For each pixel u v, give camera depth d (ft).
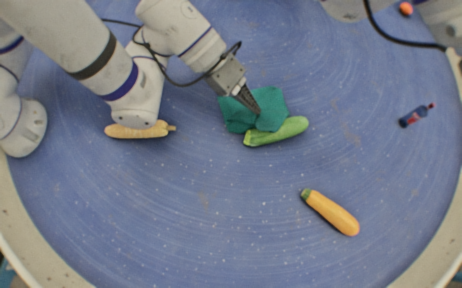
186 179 2.035
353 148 2.197
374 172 2.142
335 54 2.508
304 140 2.189
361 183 2.105
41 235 1.801
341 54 2.516
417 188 2.121
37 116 1.962
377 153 2.199
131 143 2.095
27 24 0.693
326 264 1.889
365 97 2.372
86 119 2.136
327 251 1.921
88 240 1.835
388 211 2.041
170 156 2.082
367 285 1.839
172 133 2.140
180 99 2.237
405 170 2.168
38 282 1.374
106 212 1.914
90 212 1.903
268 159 2.121
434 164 2.210
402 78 2.503
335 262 1.895
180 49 1.507
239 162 2.100
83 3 0.864
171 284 1.787
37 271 1.457
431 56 2.693
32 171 1.959
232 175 2.066
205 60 1.554
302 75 2.389
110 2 2.594
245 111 2.056
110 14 2.529
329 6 1.035
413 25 2.850
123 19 2.507
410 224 2.012
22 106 1.777
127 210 1.932
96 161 2.031
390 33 2.721
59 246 1.794
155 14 1.337
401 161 2.193
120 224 1.896
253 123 1.981
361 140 2.227
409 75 2.531
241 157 2.113
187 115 2.195
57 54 0.901
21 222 1.718
